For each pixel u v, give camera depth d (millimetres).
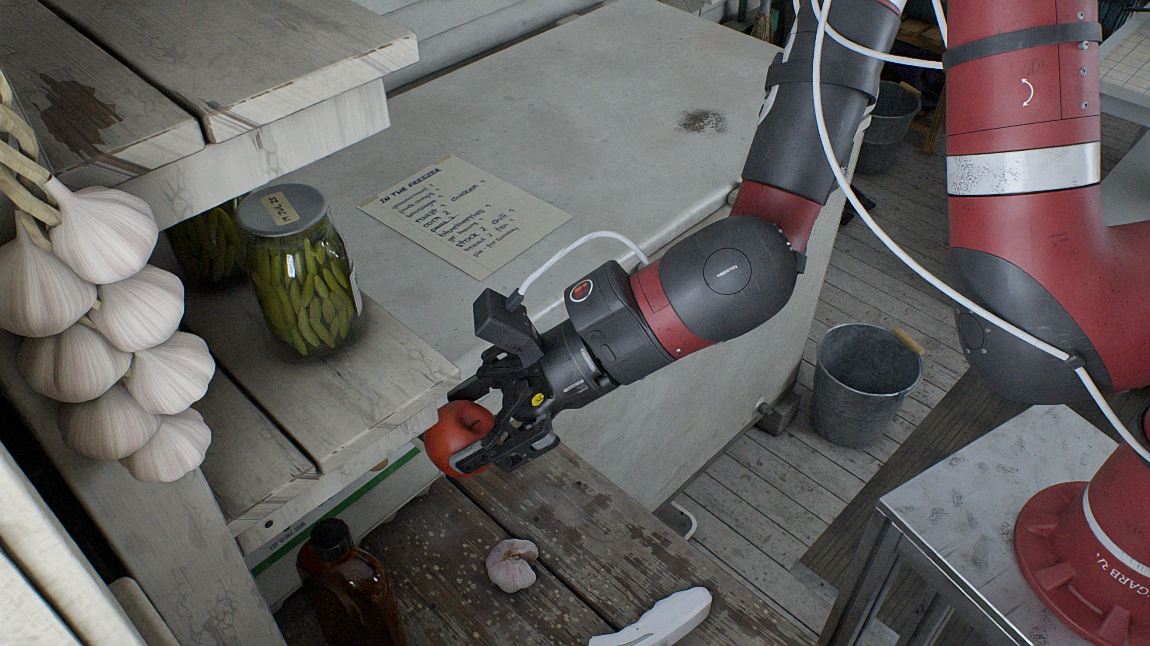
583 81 1594
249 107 433
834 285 2606
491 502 978
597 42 1715
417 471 938
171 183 432
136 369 417
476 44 1747
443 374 674
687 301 673
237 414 643
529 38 1732
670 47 1699
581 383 719
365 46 474
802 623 1806
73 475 465
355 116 495
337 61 461
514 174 1365
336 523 710
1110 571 808
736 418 1953
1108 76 1922
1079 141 612
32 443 1426
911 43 2987
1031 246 627
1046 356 641
